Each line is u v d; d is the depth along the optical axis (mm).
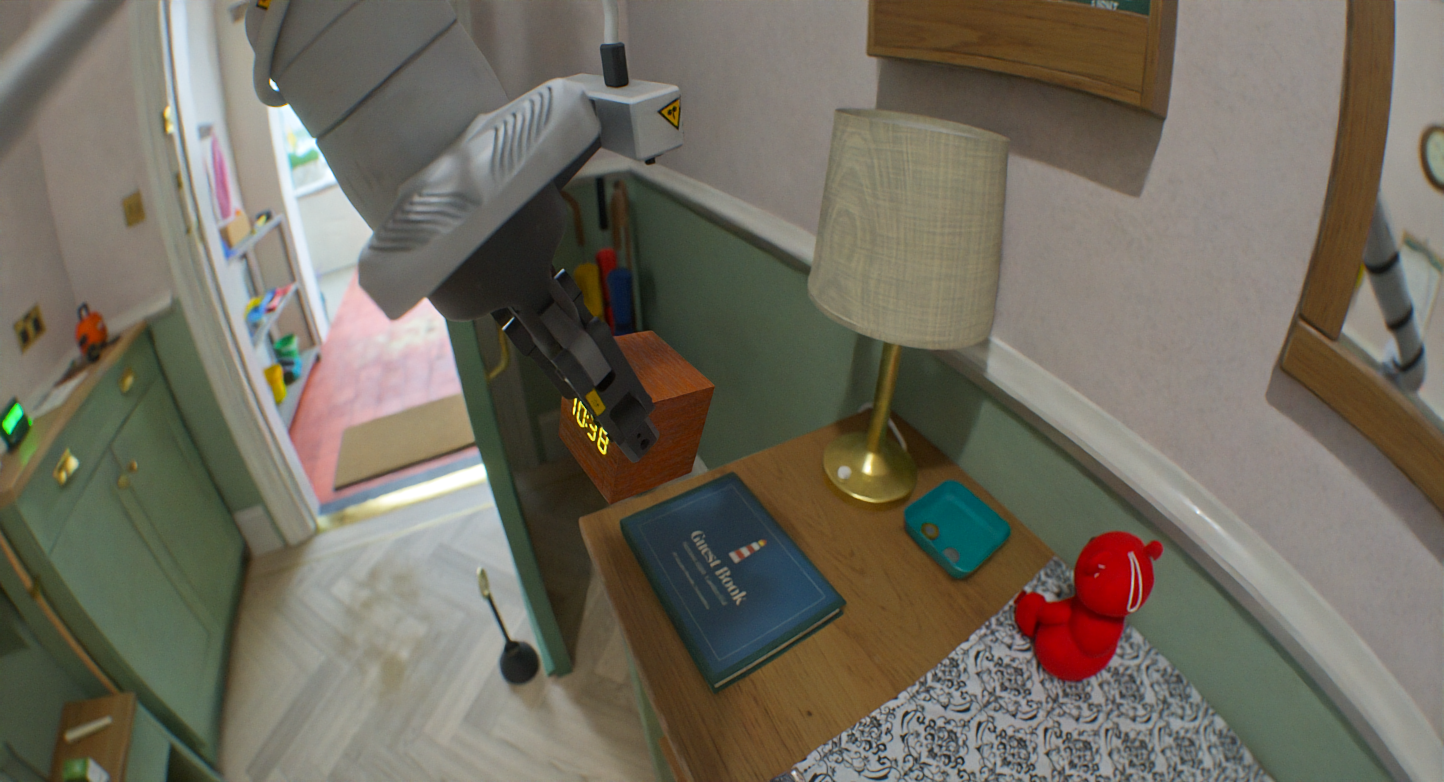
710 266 1248
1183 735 307
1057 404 487
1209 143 267
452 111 146
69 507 497
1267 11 165
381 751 995
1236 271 275
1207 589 337
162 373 1026
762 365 1129
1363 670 143
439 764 1001
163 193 832
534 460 1881
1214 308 304
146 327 905
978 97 488
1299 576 233
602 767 1047
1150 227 349
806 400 999
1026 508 567
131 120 680
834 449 666
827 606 476
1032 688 396
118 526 678
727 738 392
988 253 415
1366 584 159
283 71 109
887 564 537
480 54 158
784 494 630
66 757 312
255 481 1339
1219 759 270
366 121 130
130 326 857
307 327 2494
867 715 401
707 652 440
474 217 135
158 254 896
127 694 515
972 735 371
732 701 420
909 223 403
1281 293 236
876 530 577
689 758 378
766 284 1032
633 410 234
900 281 426
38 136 440
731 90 957
